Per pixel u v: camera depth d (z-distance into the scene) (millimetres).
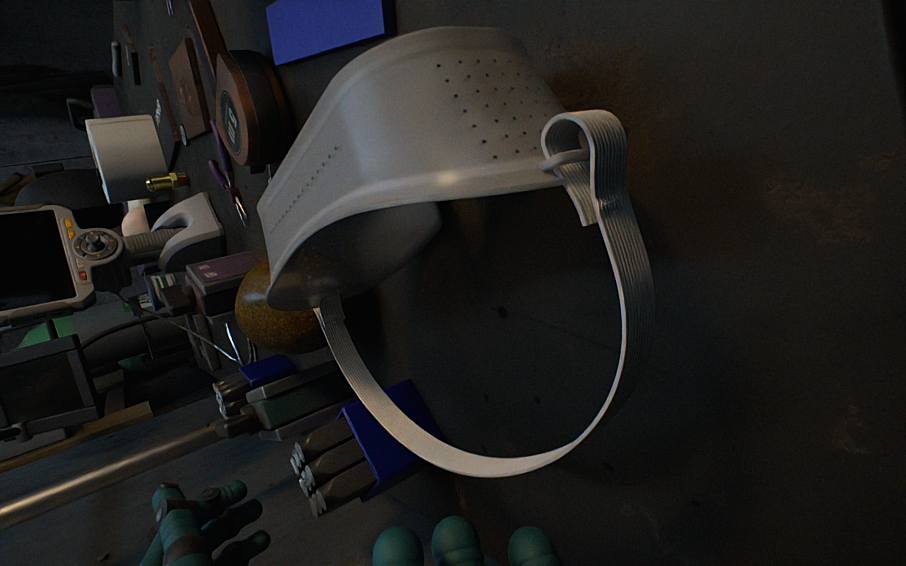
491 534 286
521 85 128
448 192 111
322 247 255
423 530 494
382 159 122
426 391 305
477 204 219
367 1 234
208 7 446
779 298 128
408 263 270
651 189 150
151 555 219
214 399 1318
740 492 152
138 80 899
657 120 143
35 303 532
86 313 1574
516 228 203
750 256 132
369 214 261
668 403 165
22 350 959
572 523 223
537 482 237
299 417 348
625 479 190
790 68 113
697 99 132
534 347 213
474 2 188
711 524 163
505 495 263
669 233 149
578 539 223
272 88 351
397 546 103
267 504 635
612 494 198
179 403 1947
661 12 133
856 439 122
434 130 116
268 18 334
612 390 123
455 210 233
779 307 129
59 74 2560
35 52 2581
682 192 142
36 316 530
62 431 1257
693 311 149
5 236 561
